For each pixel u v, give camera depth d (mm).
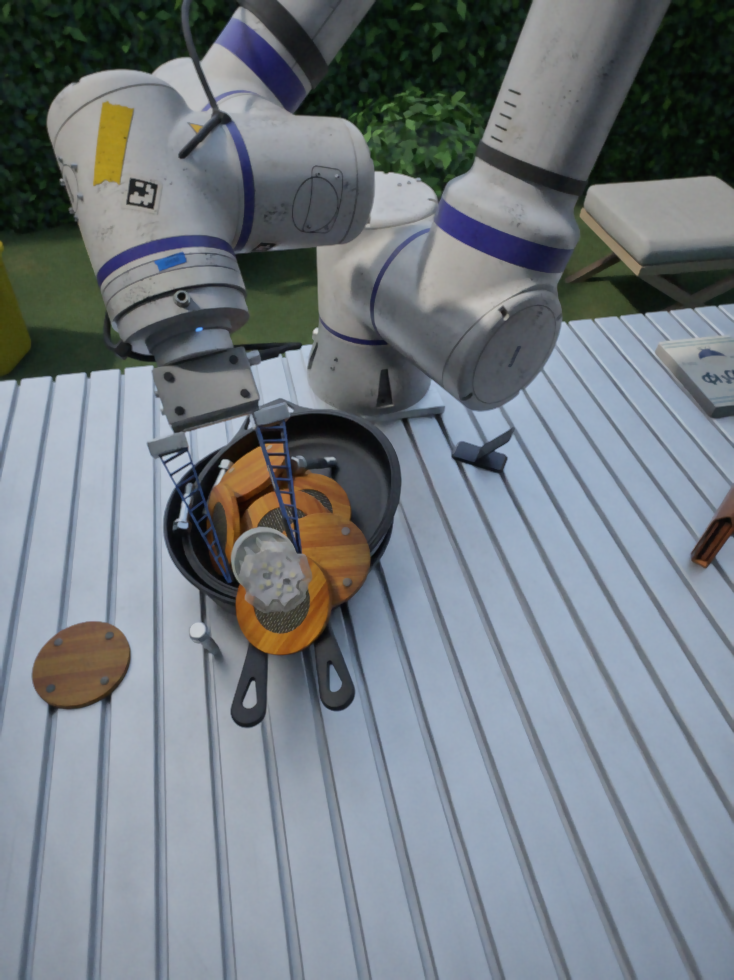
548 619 738
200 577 679
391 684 678
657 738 647
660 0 548
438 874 559
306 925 530
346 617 745
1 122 2884
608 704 670
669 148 3708
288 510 667
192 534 725
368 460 755
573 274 3082
